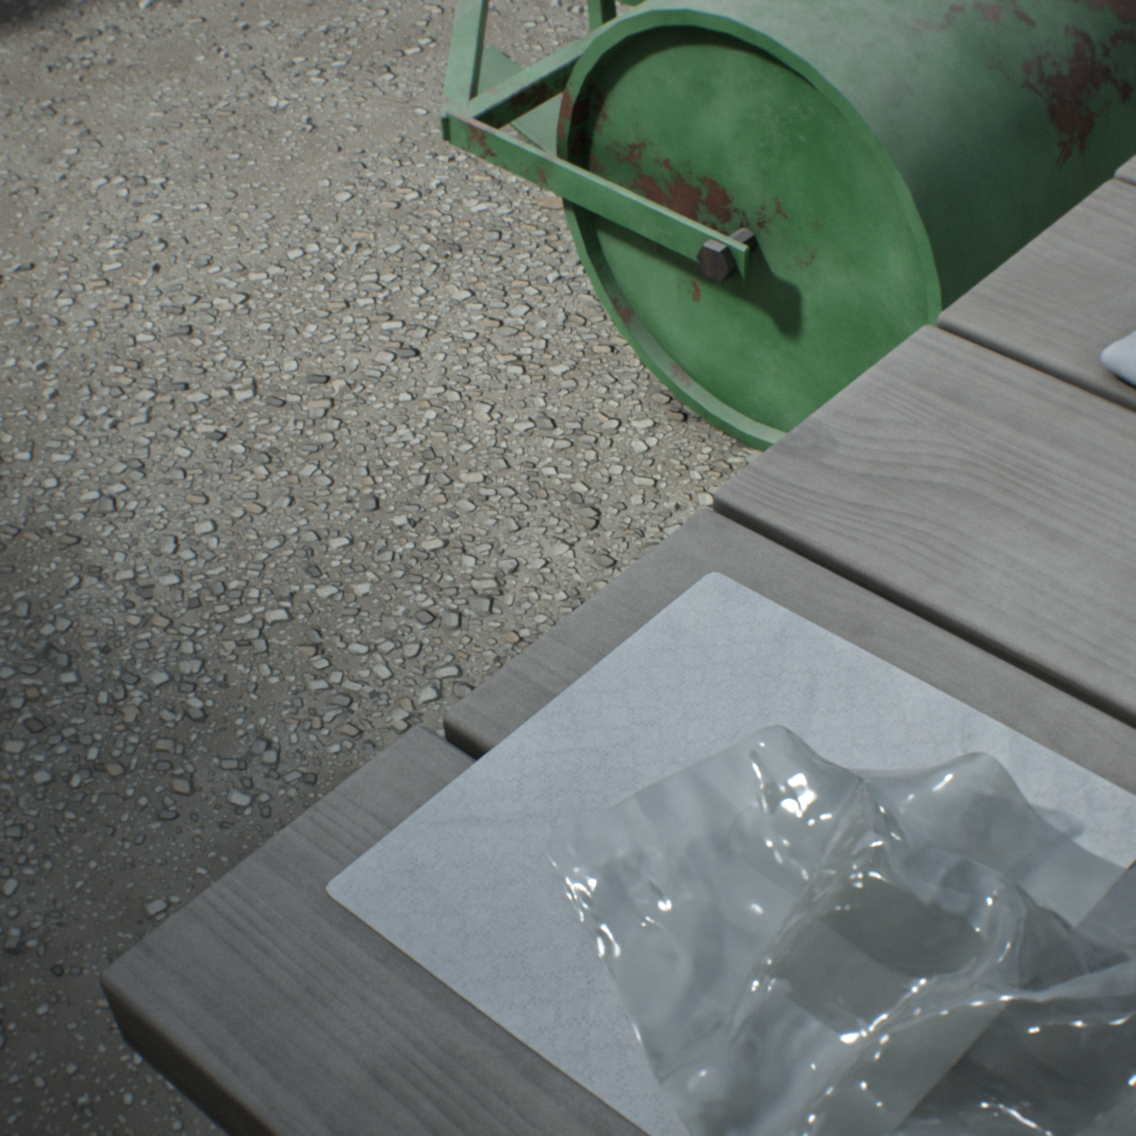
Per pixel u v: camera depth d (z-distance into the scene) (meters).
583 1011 0.589
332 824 0.654
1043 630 0.692
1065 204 1.797
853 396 0.801
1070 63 1.782
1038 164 1.754
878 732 0.663
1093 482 0.749
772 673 0.688
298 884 0.636
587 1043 0.580
